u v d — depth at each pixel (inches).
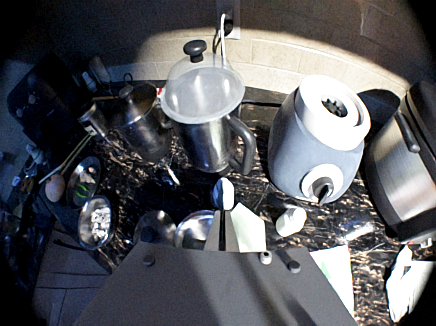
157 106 12.56
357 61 12.23
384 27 8.03
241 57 17.64
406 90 10.67
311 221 11.31
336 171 8.35
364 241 9.49
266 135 16.15
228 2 12.67
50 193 12.14
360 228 10.14
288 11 11.76
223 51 14.15
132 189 14.13
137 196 13.72
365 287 7.54
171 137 16.68
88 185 14.56
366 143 14.53
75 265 16.80
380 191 9.74
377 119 15.94
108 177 15.04
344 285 8.12
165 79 23.68
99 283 21.49
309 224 11.21
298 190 10.71
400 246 8.11
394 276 6.49
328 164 8.51
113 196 13.83
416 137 5.87
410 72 9.00
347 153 7.84
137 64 22.21
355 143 7.44
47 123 15.70
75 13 14.67
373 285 7.38
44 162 17.19
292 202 12.35
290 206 12.20
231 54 17.69
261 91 20.01
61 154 17.95
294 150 9.51
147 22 16.13
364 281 7.82
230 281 2.08
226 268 2.36
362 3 7.81
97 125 16.72
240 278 2.13
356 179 12.51
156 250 2.66
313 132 8.55
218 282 2.06
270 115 17.60
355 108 8.57
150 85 12.85
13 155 15.49
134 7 14.48
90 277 19.47
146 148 13.60
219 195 7.90
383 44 9.23
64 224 12.19
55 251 13.31
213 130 8.49
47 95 13.85
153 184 14.27
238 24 14.33
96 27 17.01
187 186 13.94
